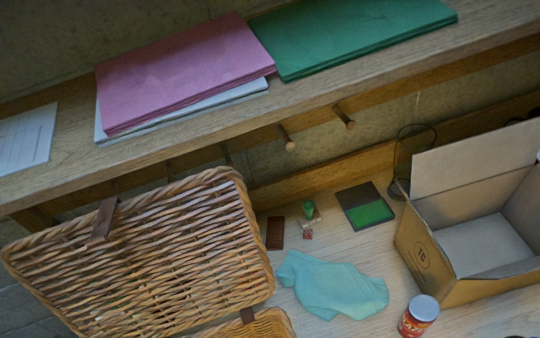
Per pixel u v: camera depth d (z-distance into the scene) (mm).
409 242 715
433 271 647
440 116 863
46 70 552
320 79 419
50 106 511
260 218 919
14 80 552
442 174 639
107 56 558
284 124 709
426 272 678
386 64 409
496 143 614
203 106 419
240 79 419
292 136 794
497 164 644
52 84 574
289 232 877
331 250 826
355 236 833
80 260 464
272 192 877
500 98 865
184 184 426
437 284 647
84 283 493
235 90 423
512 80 826
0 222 782
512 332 657
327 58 420
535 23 403
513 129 600
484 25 411
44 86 574
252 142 725
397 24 427
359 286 745
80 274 483
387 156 877
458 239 772
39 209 726
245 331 636
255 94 422
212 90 419
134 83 455
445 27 423
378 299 720
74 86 533
